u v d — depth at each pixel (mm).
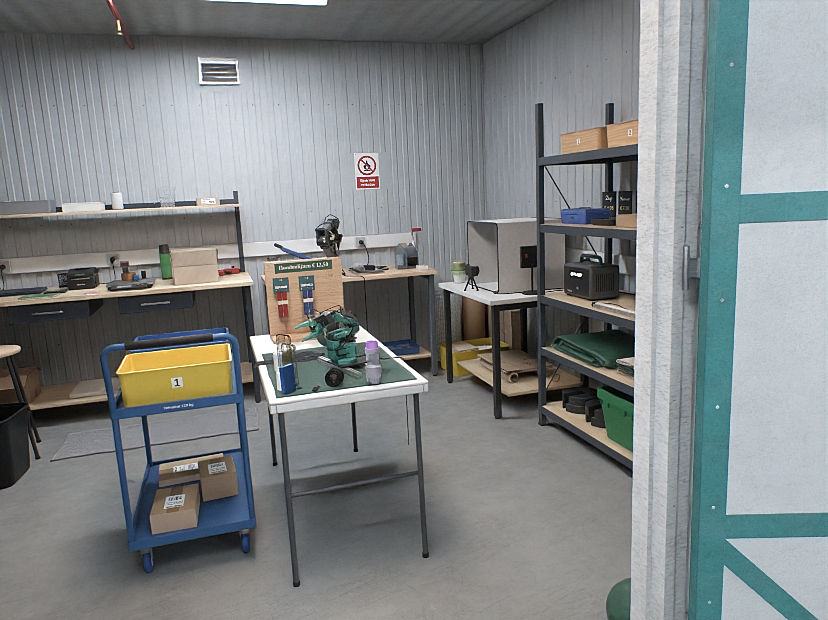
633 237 2854
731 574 1338
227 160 4954
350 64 5124
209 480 2733
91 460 3684
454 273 4653
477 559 2507
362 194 5315
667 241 1309
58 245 4688
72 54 4525
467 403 4366
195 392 2441
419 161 5425
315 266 3283
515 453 3499
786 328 1239
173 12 4134
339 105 5148
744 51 1150
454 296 5372
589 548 2546
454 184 5555
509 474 3244
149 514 2648
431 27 4812
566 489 3053
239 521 2518
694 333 1358
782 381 1258
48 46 4470
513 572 2411
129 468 3545
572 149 3456
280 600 2309
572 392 3781
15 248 4607
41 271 4649
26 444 3552
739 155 1183
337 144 5187
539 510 2866
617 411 3166
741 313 1237
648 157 1320
